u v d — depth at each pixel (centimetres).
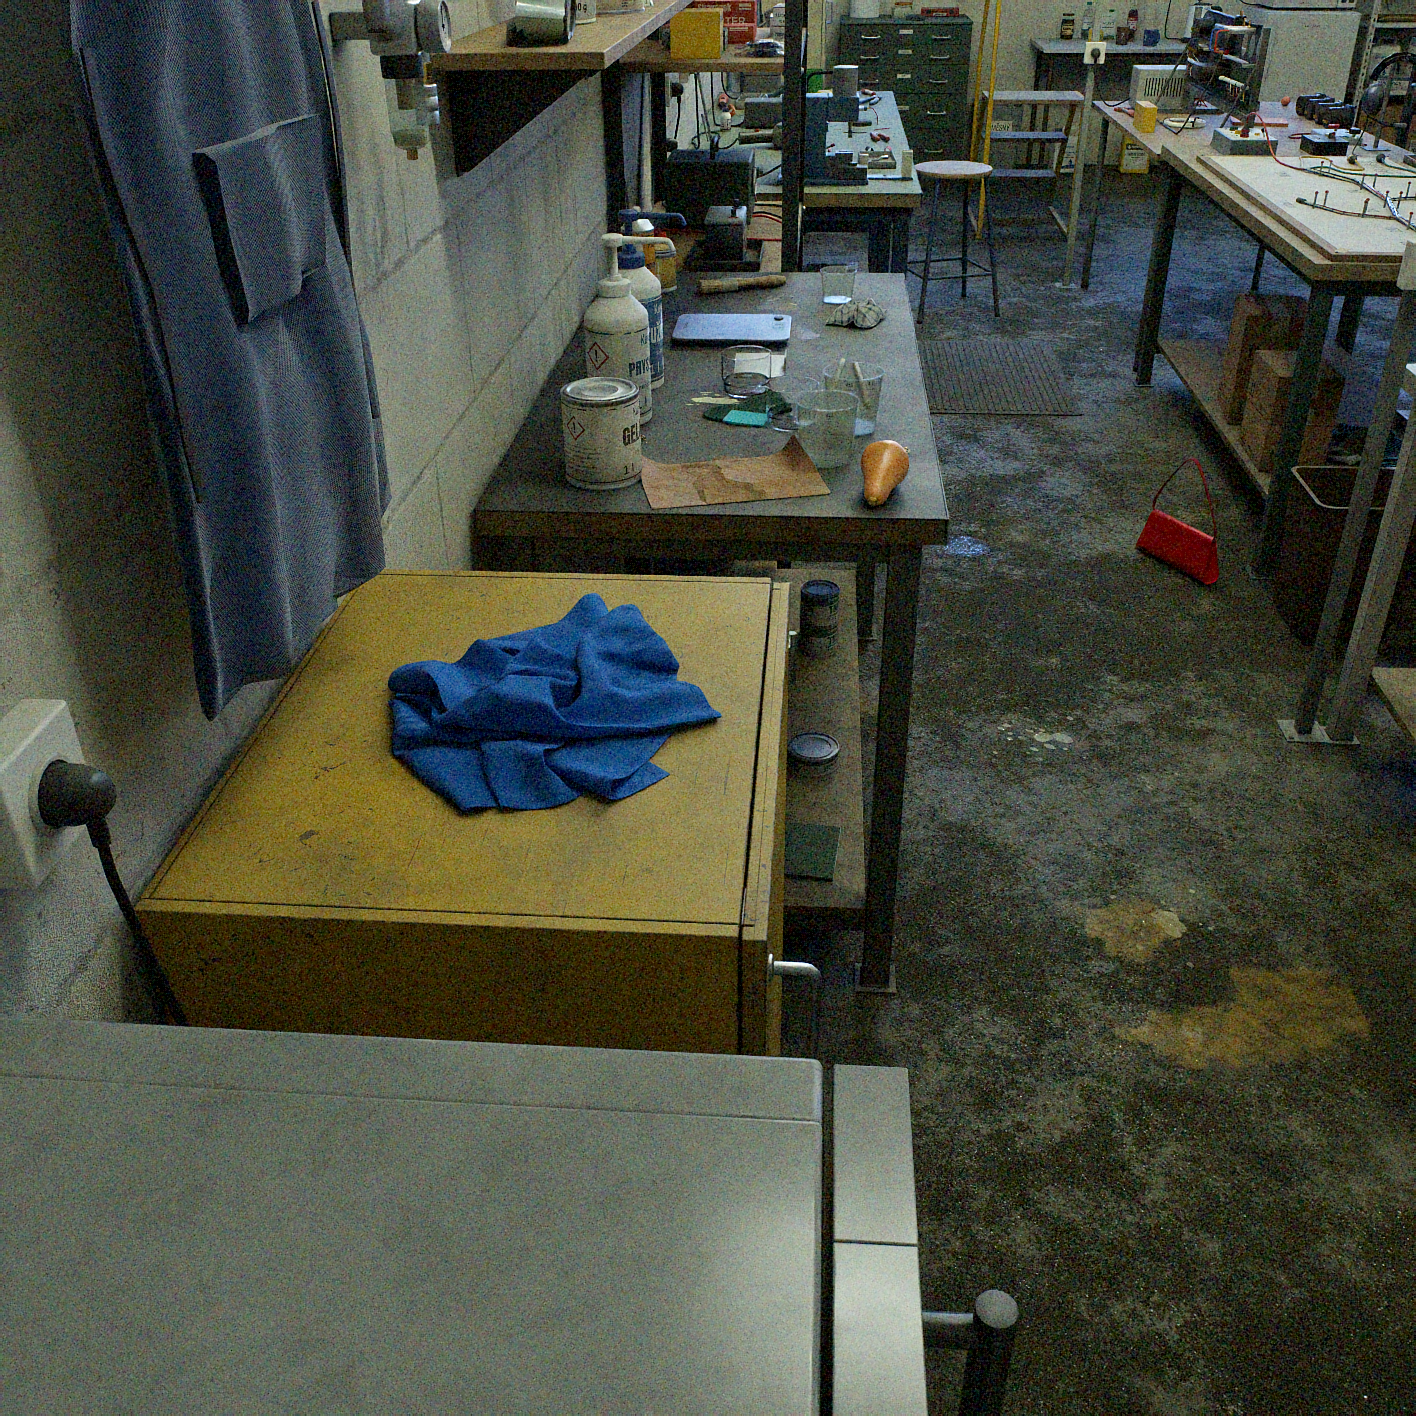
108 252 90.3
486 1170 58.8
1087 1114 205.3
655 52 301.5
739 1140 60.0
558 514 185.1
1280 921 242.8
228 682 96.0
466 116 172.6
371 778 108.1
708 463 198.4
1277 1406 165.1
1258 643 331.6
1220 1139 200.7
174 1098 62.5
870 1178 58.5
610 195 297.1
